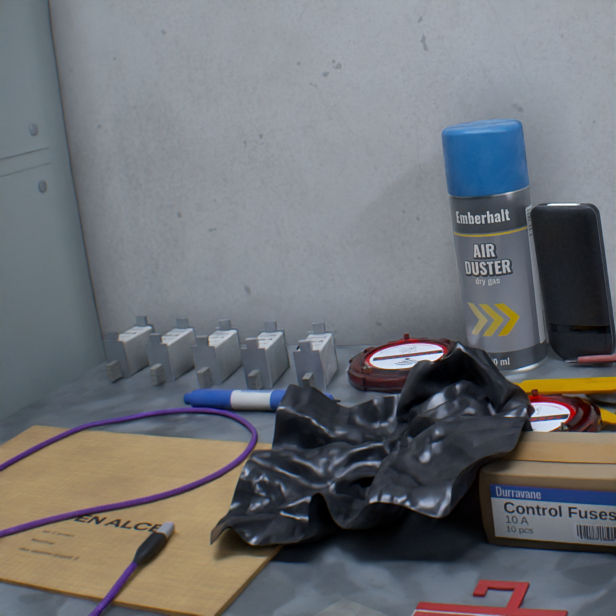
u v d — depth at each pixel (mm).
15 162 886
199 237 938
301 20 877
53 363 908
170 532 546
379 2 855
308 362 785
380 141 874
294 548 536
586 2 809
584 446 533
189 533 553
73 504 597
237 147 912
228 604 477
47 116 935
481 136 762
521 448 540
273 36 886
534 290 791
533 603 460
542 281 790
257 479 580
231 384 822
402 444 598
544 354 802
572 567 490
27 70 908
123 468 652
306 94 886
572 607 453
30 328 882
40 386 886
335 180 891
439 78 851
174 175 936
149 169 942
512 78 834
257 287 929
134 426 739
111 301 979
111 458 670
